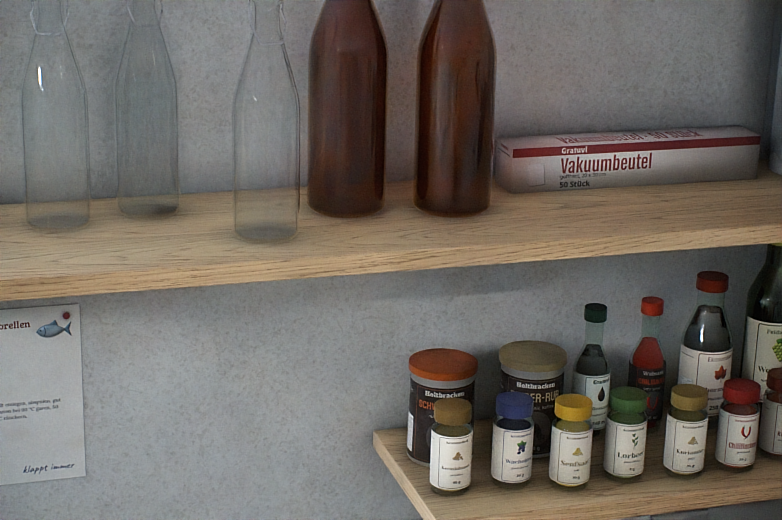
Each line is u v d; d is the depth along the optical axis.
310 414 1.975
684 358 1.997
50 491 1.907
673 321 2.084
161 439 1.928
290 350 1.941
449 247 1.681
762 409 1.950
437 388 1.877
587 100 1.952
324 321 1.942
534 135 1.946
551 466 1.863
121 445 1.916
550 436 1.937
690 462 1.886
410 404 1.912
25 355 1.845
